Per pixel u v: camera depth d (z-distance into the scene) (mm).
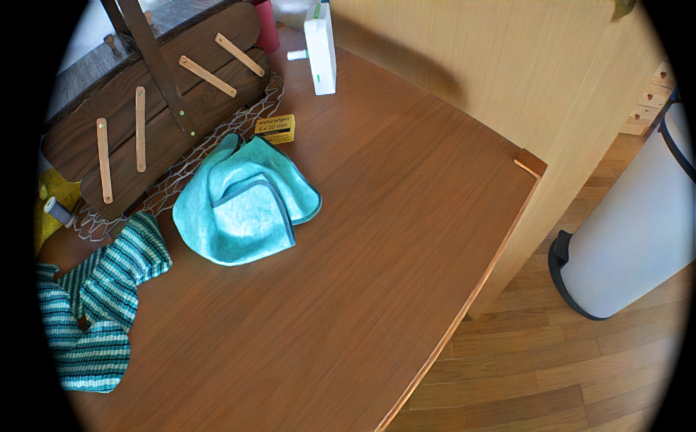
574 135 375
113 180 285
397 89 441
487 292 793
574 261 913
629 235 652
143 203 338
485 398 811
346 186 333
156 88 288
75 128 223
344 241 293
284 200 294
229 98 386
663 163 518
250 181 282
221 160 309
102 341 223
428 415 800
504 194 317
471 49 468
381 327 244
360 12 680
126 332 239
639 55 244
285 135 372
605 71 291
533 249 561
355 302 257
